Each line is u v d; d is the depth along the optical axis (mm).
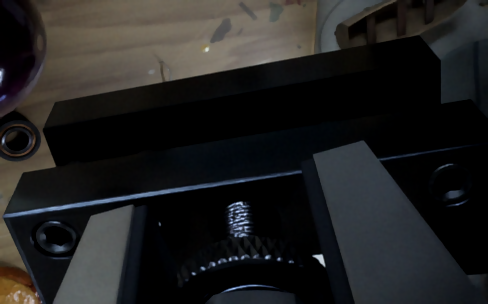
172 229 97
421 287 58
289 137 98
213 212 95
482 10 561
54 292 107
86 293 76
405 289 59
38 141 447
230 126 120
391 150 89
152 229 88
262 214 92
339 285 64
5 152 444
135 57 449
